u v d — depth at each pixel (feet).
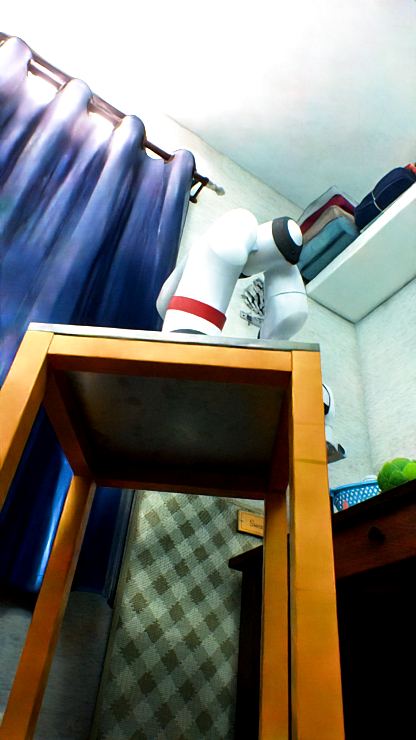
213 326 2.981
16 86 5.462
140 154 6.243
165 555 4.026
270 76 7.147
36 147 4.872
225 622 4.025
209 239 3.082
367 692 4.105
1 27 6.962
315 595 1.542
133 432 2.824
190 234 6.467
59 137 5.205
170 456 3.001
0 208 4.234
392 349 6.710
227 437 2.780
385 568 2.935
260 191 8.157
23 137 5.304
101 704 3.254
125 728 3.265
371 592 3.178
